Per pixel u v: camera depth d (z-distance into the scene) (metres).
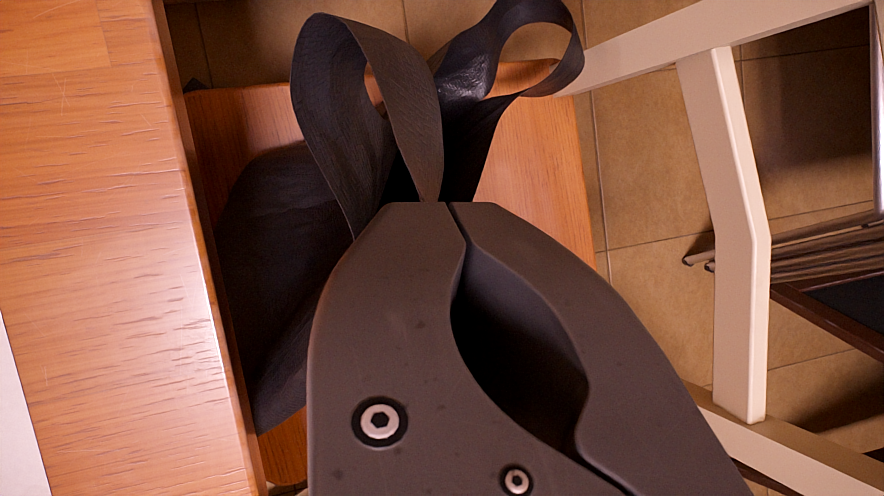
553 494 0.077
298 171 0.472
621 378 0.095
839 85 1.199
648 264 1.147
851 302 0.969
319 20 0.189
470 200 0.294
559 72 0.451
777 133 1.179
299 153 0.487
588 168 1.092
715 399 0.468
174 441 0.266
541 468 0.080
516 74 0.570
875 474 0.356
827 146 1.211
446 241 0.125
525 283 0.113
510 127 0.576
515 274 0.116
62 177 0.242
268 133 0.524
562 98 0.585
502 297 0.122
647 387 0.094
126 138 0.246
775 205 1.199
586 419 0.087
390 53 0.185
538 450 0.082
